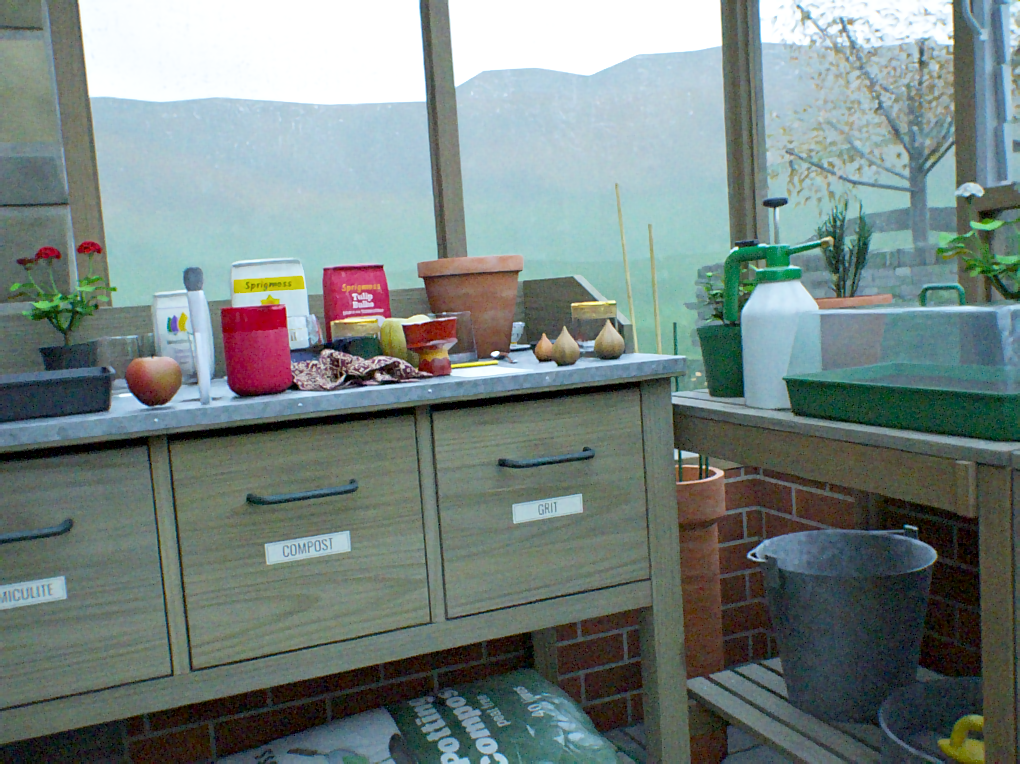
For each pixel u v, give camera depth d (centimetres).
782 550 176.7
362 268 179.0
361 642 138.5
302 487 133.5
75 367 157.3
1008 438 106.0
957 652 180.8
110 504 124.2
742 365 160.2
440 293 178.3
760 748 208.3
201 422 124.7
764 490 229.5
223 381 166.9
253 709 189.8
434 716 173.1
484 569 144.7
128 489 124.9
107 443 169.9
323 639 136.0
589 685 218.5
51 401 123.8
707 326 170.2
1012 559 103.2
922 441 112.1
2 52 166.9
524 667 196.7
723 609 231.2
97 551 123.9
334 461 135.0
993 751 107.6
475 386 138.8
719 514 197.2
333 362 142.0
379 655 139.6
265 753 171.4
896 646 155.0
